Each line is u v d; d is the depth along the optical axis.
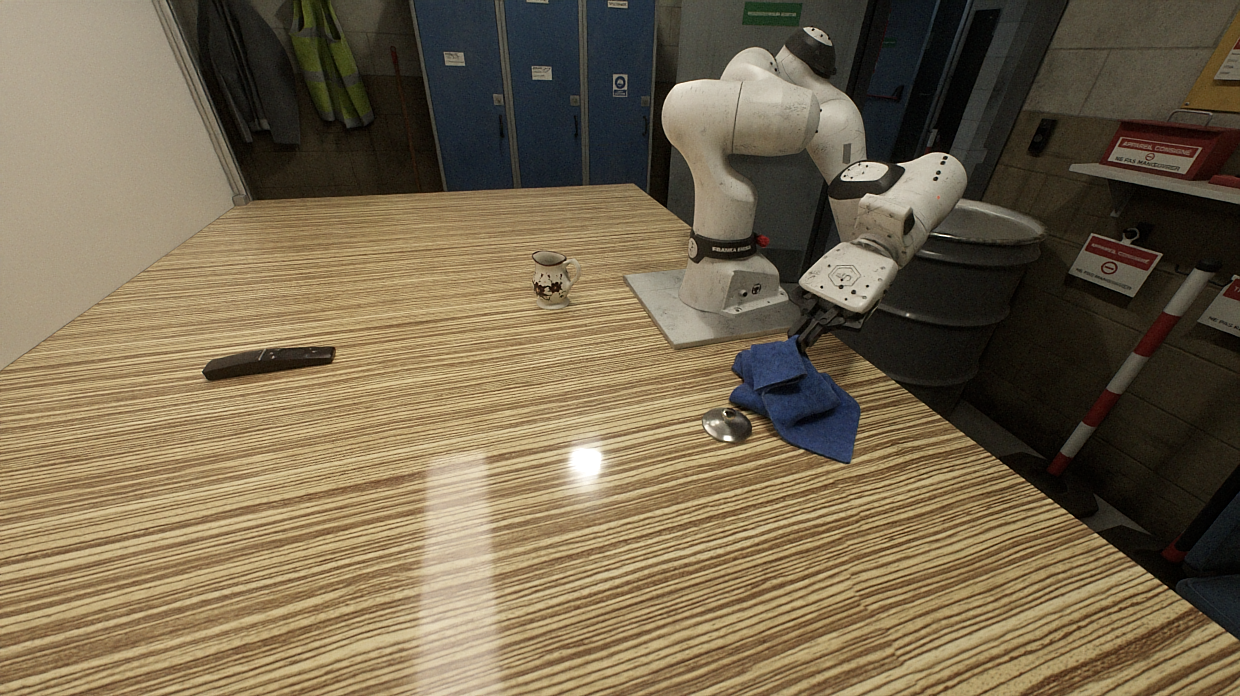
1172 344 1.458
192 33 2.308
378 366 0.721
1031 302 1.832
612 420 0.630
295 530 0.474
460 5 2.136
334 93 2.527
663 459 0.572
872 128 5.696
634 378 0.714
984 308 1.621
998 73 3.191
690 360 0.761
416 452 0.570
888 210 0.600
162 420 0.605
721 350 0.790
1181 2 1.360
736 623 0.409
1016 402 1.931
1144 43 1.443
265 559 0.447
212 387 0.665
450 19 2.153
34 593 0.415
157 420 0.605
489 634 0.395
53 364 0.701
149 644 0.383
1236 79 1.261
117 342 0.756
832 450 0.588
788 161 2.810
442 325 0.833
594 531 0.483
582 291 0.970
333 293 0.927
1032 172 1.776
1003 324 1.945
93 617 0.399
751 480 0.548
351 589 0.425
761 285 0.890
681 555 0.463
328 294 0.923
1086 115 1.599
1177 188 1.268
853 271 0.637
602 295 0.956
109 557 0.445
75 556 0.445
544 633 0.397
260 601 0.414
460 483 0.531
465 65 2.259
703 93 0.723
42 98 0.817
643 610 0.416
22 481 0.518
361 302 0.899
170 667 0.369
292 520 0.484
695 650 0.389
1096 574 0.460
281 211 1.366
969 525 0.504
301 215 1.341
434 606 0.414
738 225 0.806
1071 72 1.626
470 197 1.561
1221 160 1.289
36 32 0.825
